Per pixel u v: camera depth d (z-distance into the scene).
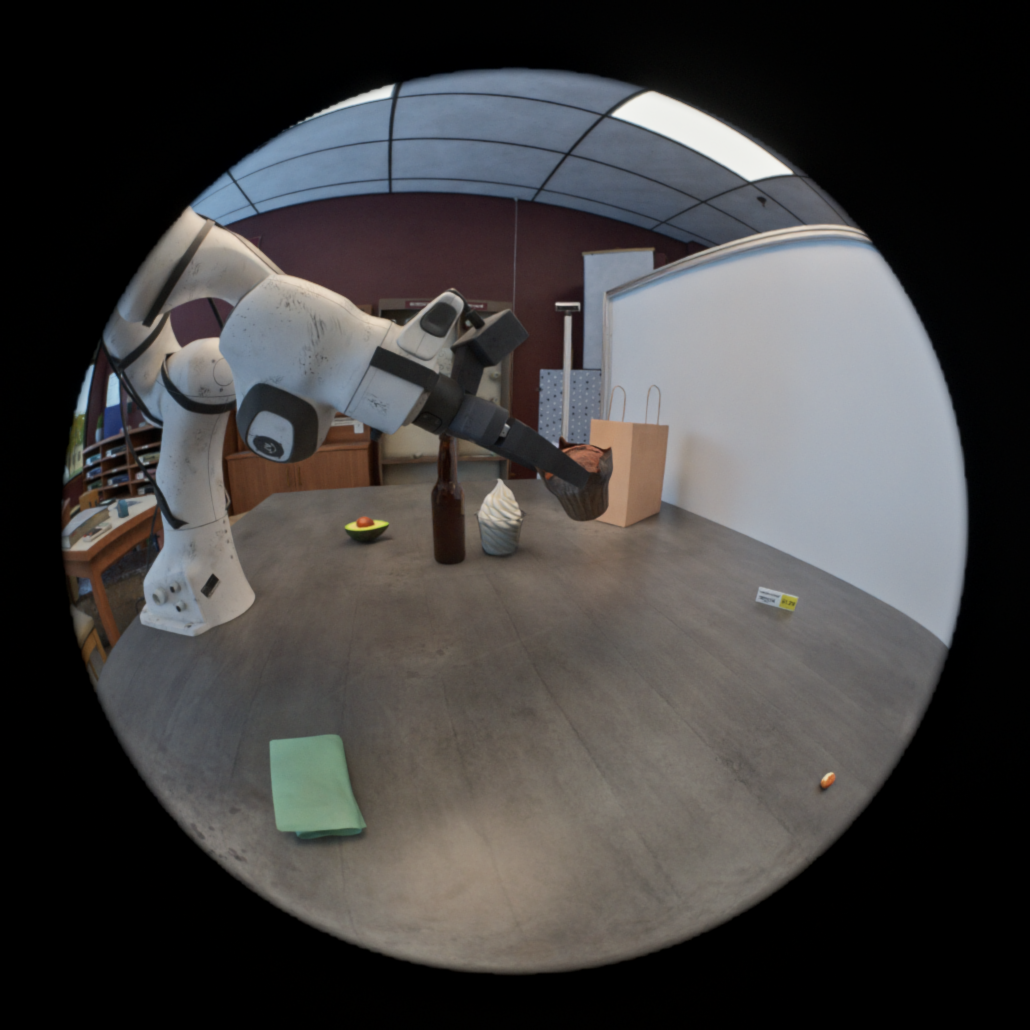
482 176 2.084
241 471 2.274
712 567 0.664
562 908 0.142
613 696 0.351
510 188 2.287
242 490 2.312
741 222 2.161
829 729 0.249
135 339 0.225
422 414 0.304
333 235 2.213
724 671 0.374
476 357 0.317
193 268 0.169
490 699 0.348
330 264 2.297
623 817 0.215
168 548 0.372
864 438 0.505
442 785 0.246
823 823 0.140
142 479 1.919
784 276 0.594
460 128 1.394
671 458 1.126
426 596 0.550
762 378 0.746
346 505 1.044
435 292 2.601
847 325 0.475
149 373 0.300
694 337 0.946
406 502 1.086
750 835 0.169
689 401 1.015
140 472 1.949
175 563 0.375
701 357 0.936
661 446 0.964
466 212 2.430
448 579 0.608
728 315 0.804
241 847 0.133
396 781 0.244
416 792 0.236
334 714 0.306
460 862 0.179
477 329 0.315
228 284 0.238
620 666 0.398
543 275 2.763
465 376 0.319
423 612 0.505
